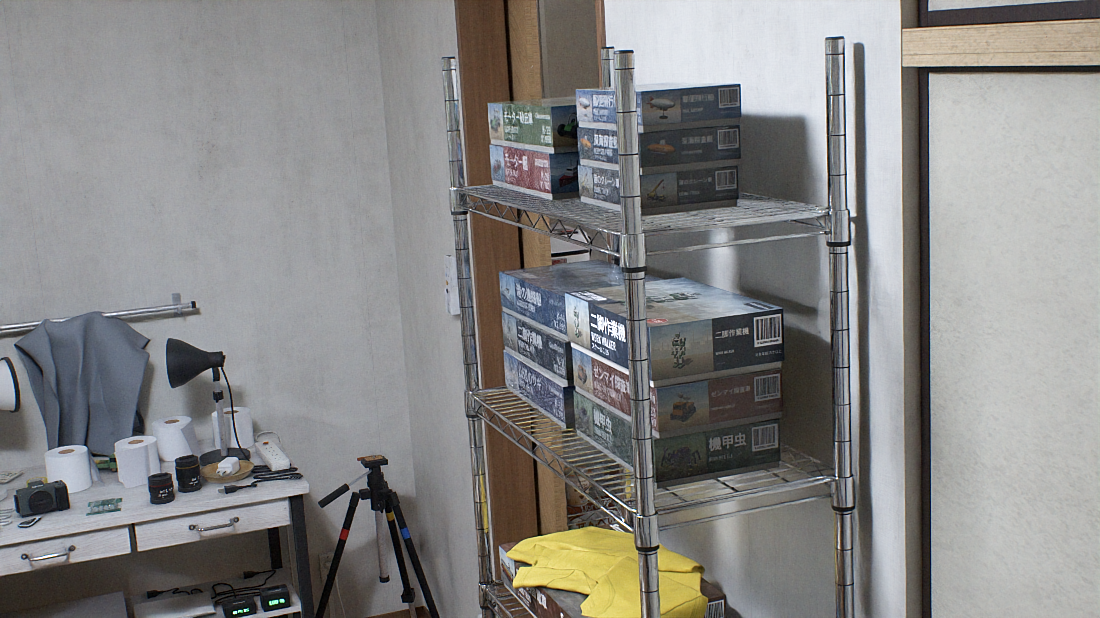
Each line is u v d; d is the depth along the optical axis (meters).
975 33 1.505
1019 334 1.534
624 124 1.617
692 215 1.817
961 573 1.691
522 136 2.145
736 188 1.844
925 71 1.632
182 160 3.868
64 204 3.773
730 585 2.253
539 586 2.235
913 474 1.744
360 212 4.078
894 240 1.696
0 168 3.700
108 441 3.851
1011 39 1.452
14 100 3.685
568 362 2.092
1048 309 1.484
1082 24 1.352
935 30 1.571
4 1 3.637
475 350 2.369
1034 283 1.500
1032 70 1.459
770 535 2.100
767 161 1.966
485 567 2.440
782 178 1.933
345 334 4.122
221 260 3.953
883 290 1.732
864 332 1.785
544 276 2.269
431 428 3.994
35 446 3.849
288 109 3.952
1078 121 1.406
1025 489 1.557
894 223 1.692
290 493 3.522
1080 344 1.444
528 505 3.504
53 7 3.683
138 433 3.947
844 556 1.833
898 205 1.679
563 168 2.041
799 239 1.910
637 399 1.682
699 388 1.803
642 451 1.695
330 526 4.203
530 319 2.233
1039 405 1.517
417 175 3.789
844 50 1.708
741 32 1.991
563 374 2.105
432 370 3.900
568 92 4.255
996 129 1.527
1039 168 1.469
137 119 3.807
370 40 4.006
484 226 3.339
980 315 1.594
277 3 3.893
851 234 1.757
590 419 2.016
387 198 4.101
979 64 1.505
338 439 4.167
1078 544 1.485
